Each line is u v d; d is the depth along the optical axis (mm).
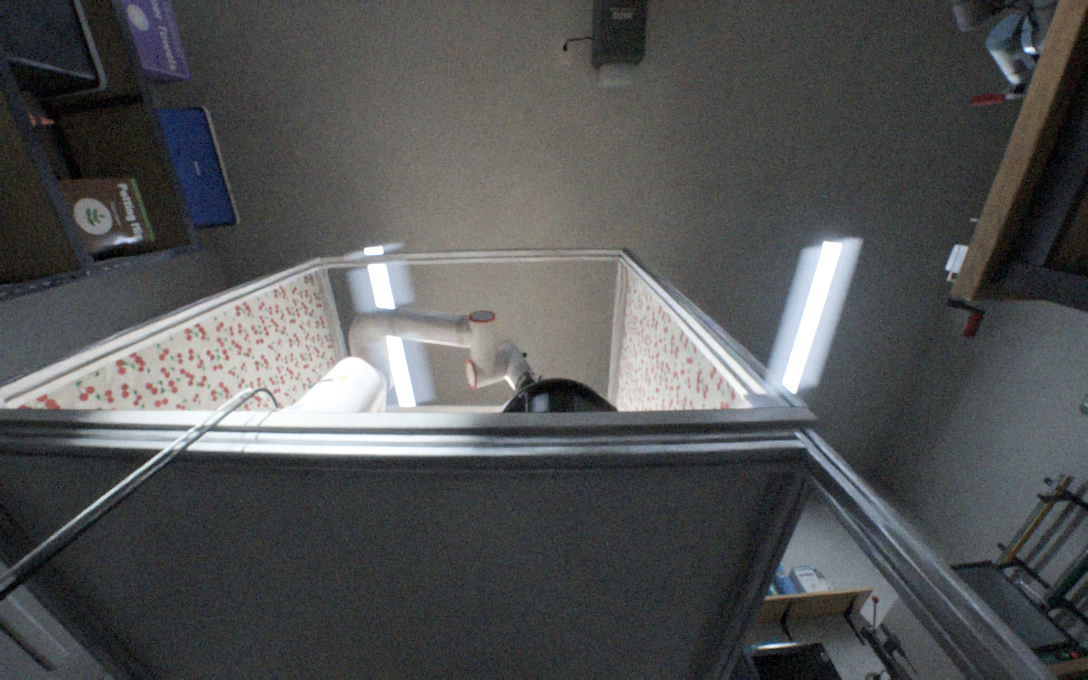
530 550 495
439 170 2010
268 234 2148
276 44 1741
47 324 1322
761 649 1392
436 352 2482
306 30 1720
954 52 1700
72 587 578
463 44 1760
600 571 514
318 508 468
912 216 2064
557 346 2458
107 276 1554
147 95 1293
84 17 1078
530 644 598
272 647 628
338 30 1724
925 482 2447
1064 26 363
